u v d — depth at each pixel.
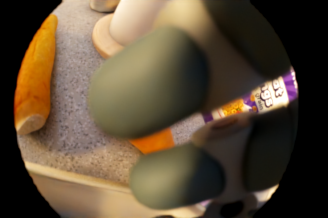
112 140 0.127
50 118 0.092
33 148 0.067
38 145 0.073
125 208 0.077
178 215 0.080
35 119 0.058
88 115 0.119
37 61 0.054
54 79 0.102
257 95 0.126
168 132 0.114
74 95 0.115
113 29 0.131
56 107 0.099
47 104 0.077
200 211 0.064
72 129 0.105
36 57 0.051
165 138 0.111
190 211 0.070
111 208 0.074
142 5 0.089
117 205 0.074
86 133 0.113
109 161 0.118
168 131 0.114
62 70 0.110
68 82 0.113
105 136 0.124
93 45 0.141
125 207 0.077
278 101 0.096
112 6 0.154
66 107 0.106
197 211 0.066
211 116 0.206
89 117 0.120
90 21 0.145
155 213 0.083
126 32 0.126
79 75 0.123
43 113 0.073
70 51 0.119
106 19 0.146
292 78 0.059
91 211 0.068
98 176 0.106
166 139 0.113
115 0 0.141
